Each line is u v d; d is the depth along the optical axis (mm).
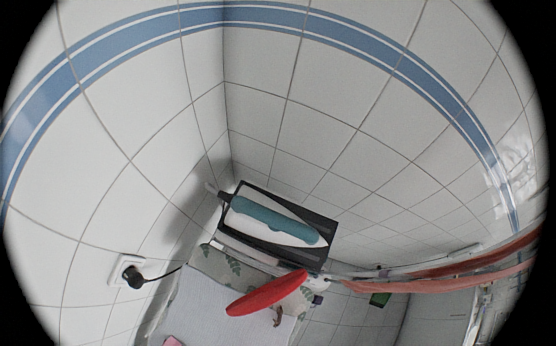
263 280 369
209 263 372
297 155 395
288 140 367
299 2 130
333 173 389
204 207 483
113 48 68
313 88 242
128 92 119
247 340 258
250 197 343
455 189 213
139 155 179
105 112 100
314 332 820
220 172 502
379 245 627
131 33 75
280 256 341
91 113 82
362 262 998
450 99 120
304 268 329
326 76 215
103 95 88
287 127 337
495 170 98
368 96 207
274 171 495
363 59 165
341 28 142
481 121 91
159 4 76
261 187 434
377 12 99
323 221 389
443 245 388
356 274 585
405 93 167
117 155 139
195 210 427
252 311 185
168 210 297
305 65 214
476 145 121
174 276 404
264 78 262
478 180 150
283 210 347
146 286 252
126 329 144
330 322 874
